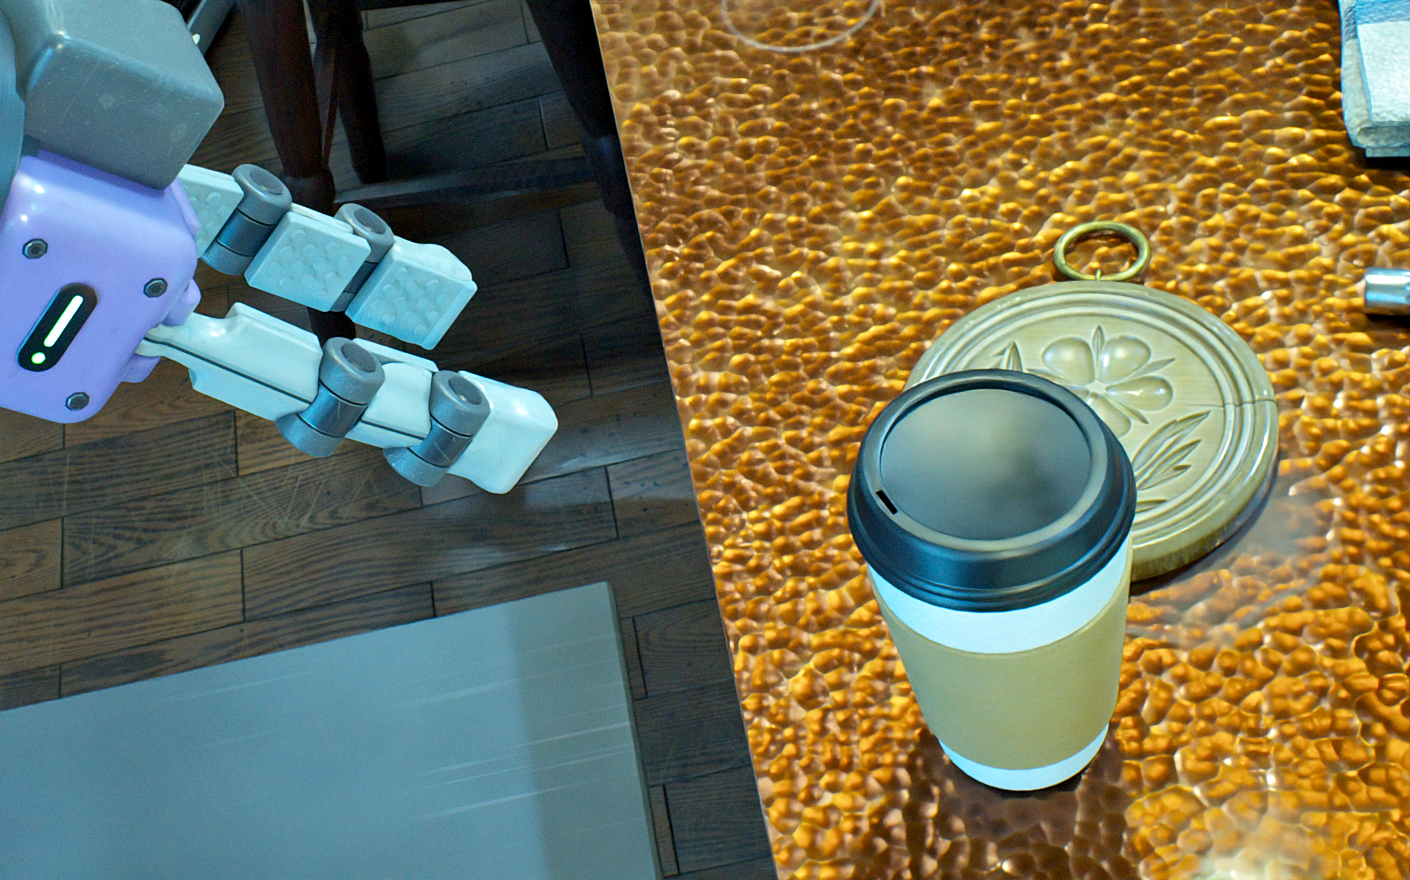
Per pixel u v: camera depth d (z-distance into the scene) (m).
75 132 0.448
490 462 0.511
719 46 0.900
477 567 2.089
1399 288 0.748
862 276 0.811
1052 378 0.756
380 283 0.540
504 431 0.509
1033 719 0.639
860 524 0.621
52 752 0.834
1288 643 0.689
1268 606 0.697
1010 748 0.651
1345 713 0.671
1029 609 0.603
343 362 0.481
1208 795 0.663
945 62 0.870
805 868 0.673
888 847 0.672
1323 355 0.752
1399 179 0.793
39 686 2.099
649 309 2.245
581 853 0.768
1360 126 0.793
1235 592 0.703
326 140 2.132
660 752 1.932
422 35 2.564
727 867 1.854
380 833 0.787
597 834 0.771
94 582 2.163
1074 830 0.664
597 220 2.333
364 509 2.156
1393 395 0.737
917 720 0.696
